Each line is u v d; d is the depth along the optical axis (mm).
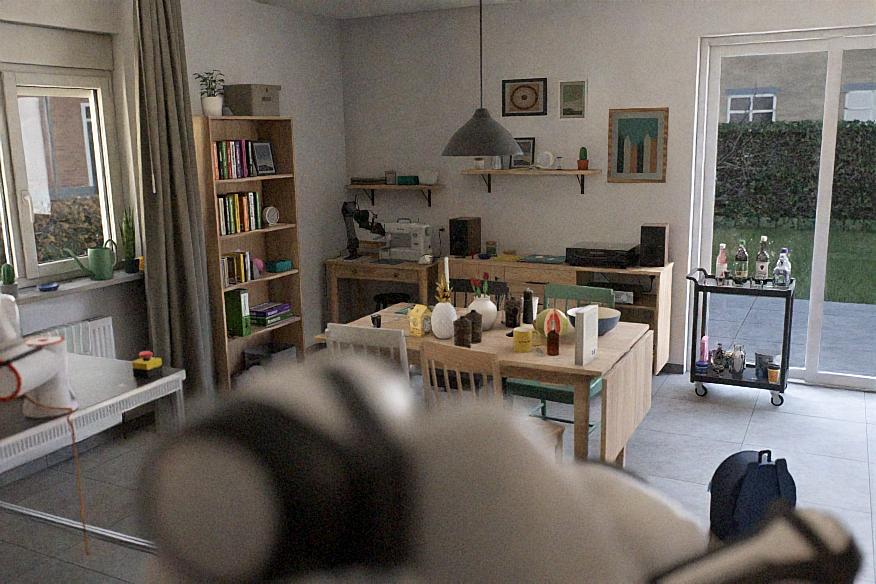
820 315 5157
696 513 3542
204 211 4765
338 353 507
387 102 6204
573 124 5568
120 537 2997
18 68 3984
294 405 402
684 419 4685
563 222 5735
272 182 5467
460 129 3600
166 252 4473
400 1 5472
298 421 393
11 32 3911
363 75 6257
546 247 5830
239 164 4955
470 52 5815
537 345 3538
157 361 2663
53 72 4160
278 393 416
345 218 6107
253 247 5484
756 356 5016
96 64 4363
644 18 5221
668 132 5286
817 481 3836
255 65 5420
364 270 6019
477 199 6010
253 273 5134
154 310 4486
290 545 373
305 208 6042
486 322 3794
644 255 5207
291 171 5377
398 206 6334
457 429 412
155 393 2575
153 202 4384
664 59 5212
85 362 2845
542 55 5576
